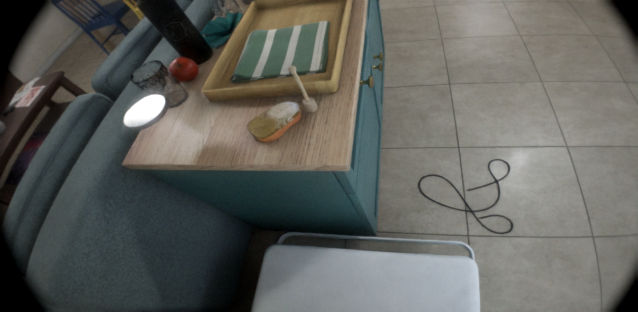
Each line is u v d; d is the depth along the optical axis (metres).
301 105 0.521
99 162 0.563
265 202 0.724
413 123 1.394
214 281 0.863
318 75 0.547
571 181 1.069
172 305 0.694
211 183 0.622
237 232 1.000
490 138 1.258
